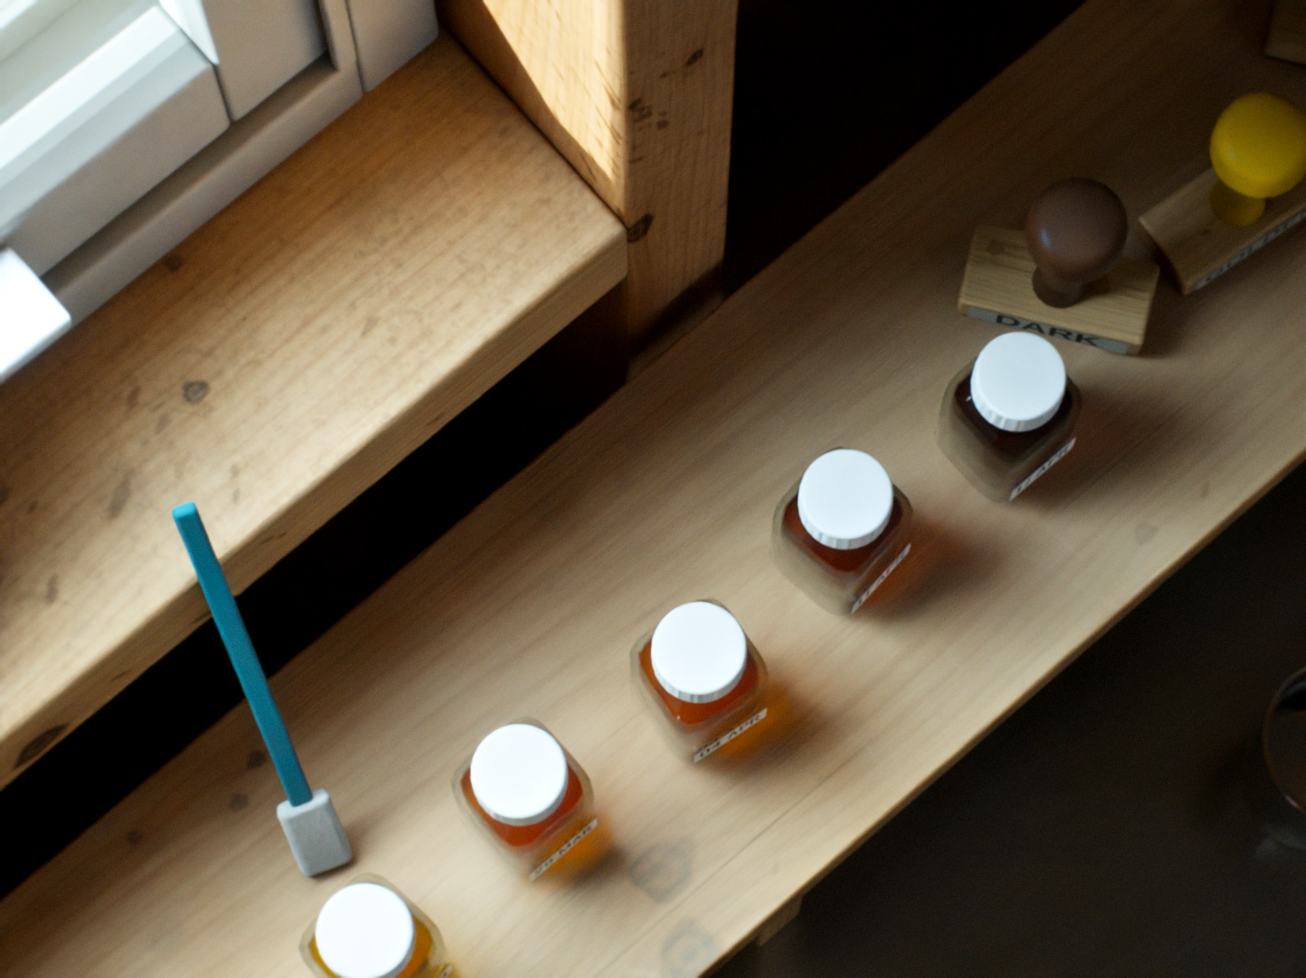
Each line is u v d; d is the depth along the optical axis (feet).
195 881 3.353
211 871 3.356
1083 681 3.927
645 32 2.824
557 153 3.213
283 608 4.561
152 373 3.155
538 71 3.083
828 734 3.392
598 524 3.444
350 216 3.193
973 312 3.464
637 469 3.458
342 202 3.197
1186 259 3.461
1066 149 3.545
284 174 3.203
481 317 3.170
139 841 3.363
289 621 4.629
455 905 3.348
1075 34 3.576
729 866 3.359
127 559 3.111
